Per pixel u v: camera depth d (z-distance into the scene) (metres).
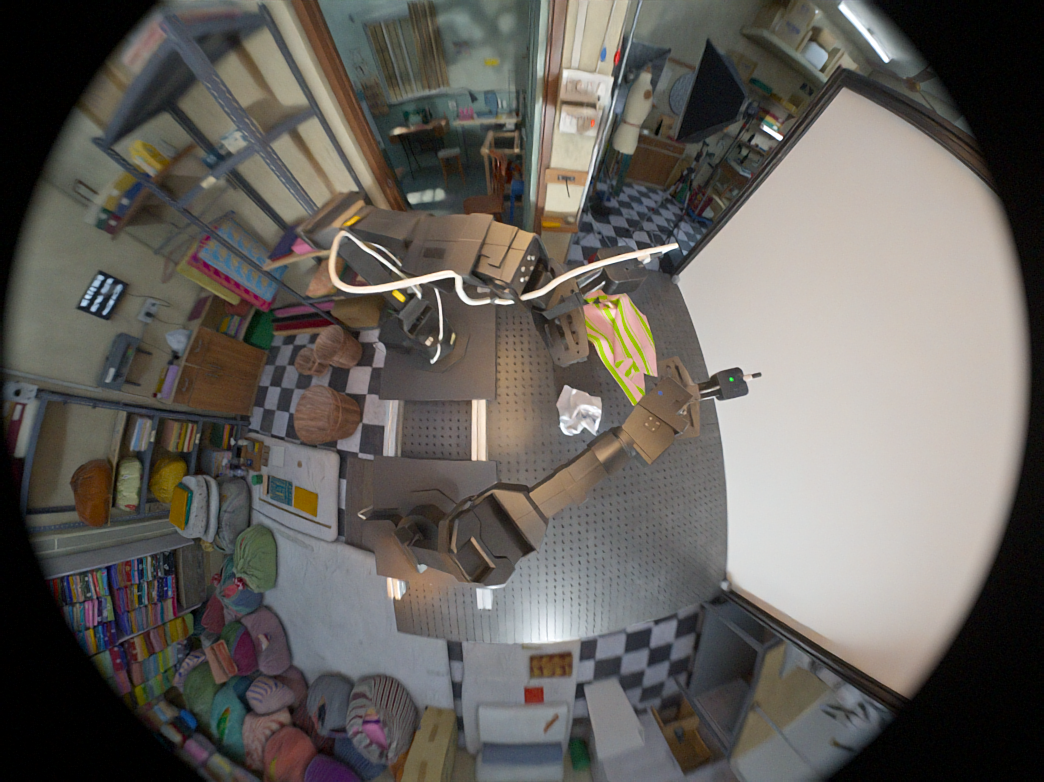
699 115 0.737
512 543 0.208
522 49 1.175
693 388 0.269
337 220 0.174
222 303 1.198
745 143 1.477
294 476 1.189
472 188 2.378
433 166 2.475
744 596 0.321
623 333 0.672
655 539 0.476
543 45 0.346
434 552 0.206
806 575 0.191
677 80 1.182
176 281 0.726
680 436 0.296
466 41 1.067
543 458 0.559
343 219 0.178
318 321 1.530
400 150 2.304
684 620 0.919
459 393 0.567
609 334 0.673
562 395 0.606
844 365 0.207
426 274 0.152
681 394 0.224
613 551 0.471
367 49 0.931
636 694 0.695
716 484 0.517
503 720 0.581
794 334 0.322
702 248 0.584
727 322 0.538
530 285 0.185
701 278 0.626
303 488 1.166
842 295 0.198
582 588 0.438
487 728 0.544
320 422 1.328
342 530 1.163
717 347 0.590
